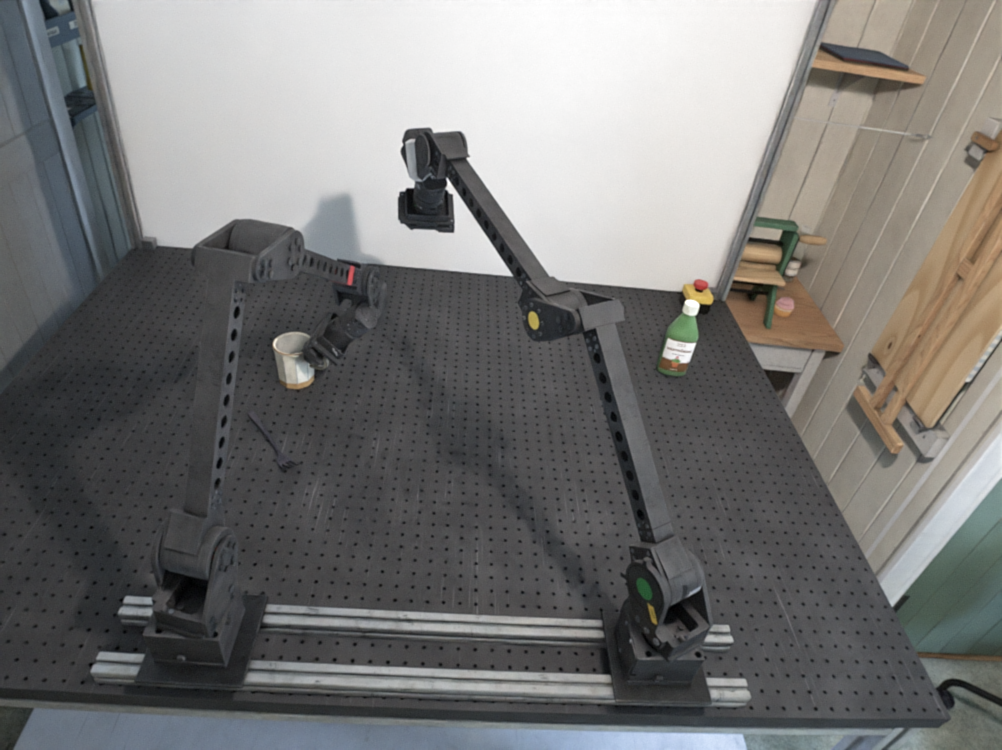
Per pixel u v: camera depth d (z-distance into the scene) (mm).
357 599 1003
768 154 1621
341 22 1445
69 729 1392
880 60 1798
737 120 1596
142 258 1710
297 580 1017
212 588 797
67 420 1225
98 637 906
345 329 1269
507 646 971
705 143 1631
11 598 934
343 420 1313
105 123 1539
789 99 1538
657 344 1665
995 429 1450
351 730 1466
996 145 1453
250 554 1044
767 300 2093
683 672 895
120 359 1381
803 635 1041
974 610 1901
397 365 1474
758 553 1165
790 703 947
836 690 971
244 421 1279
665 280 1875
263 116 1568
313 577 1025
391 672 888
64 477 1119
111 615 934
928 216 1754
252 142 1606
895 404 1702
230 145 1609
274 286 1676
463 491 1202
